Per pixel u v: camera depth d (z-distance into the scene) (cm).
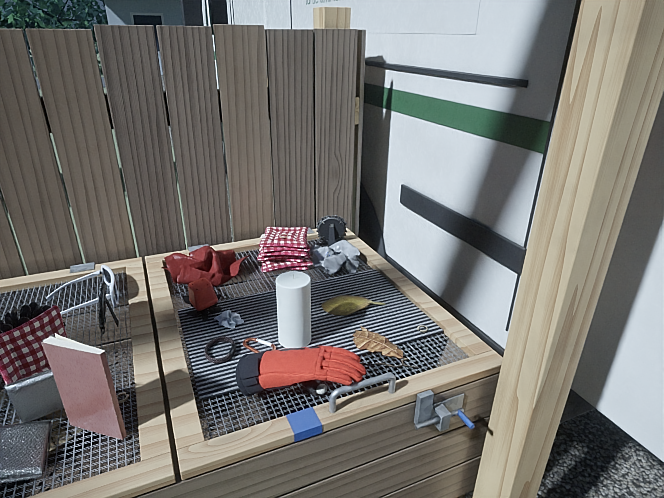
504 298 122.1
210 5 393.1
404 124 151.6
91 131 119.3
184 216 138.5
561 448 163.7
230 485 74.4
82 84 114.3
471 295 134.6
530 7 99.2
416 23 136.4
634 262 93.0
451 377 88.2
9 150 113.7
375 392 84.4
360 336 100.2
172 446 75.7
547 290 74.6
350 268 129.2
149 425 76.8
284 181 147.2
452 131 129.9
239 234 148.3
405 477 94.3
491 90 113.6
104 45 112.9
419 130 144.4
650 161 86.8
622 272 95.8
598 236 69.1
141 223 134.2
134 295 114.3
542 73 99.2
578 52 62.5
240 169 139.6
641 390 96.2
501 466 93.3
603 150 61.7
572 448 163.7
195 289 104.0
